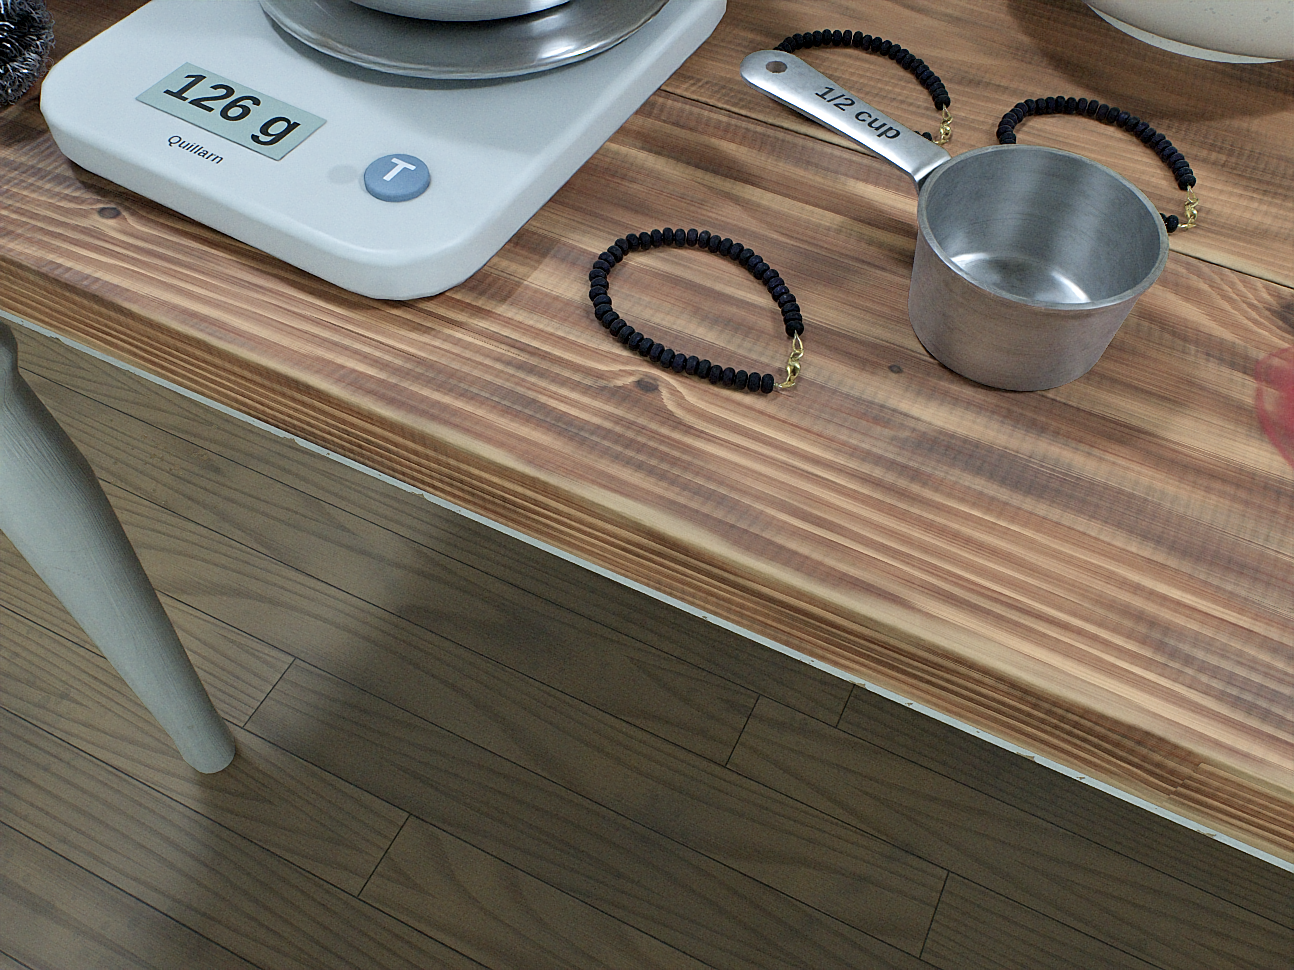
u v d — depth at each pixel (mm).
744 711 1114
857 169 409
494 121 381
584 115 385
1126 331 366
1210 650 298
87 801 1044
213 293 364
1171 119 432
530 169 368
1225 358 360
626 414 340
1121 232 352
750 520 318
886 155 353
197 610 1163
